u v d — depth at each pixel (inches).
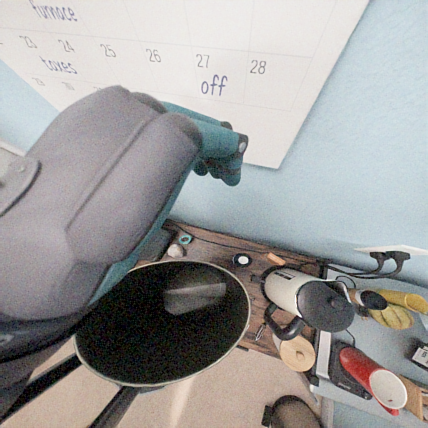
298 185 7.55
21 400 17.69
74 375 38.06
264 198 9.93
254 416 34.82
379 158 4.93
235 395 36.45
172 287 15.78
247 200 10.98
